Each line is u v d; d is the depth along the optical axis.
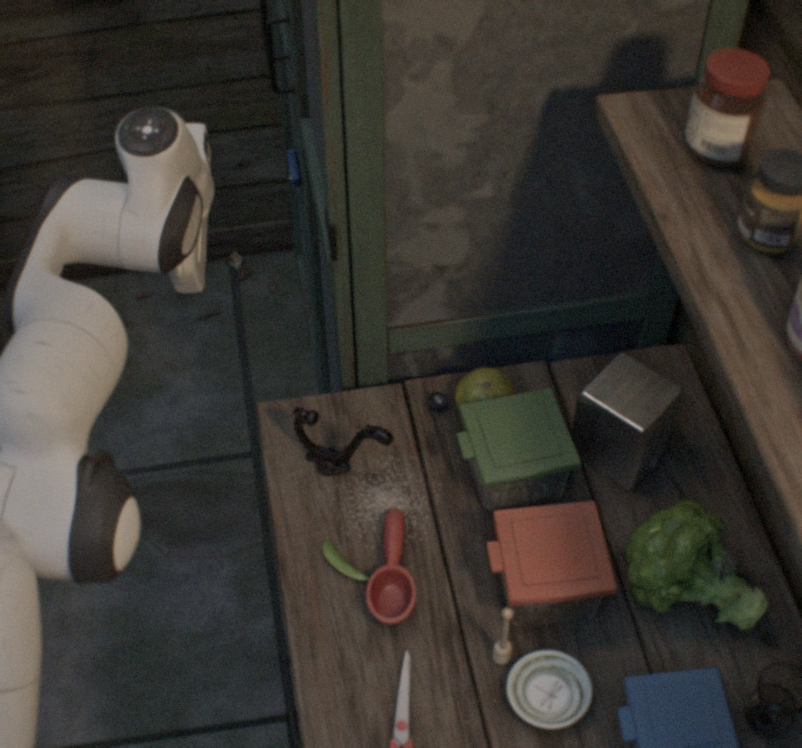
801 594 1.448
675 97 1.219
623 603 1.395
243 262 2.984
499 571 1.327
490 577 1.421
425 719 1.303
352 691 1.326
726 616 1.345
